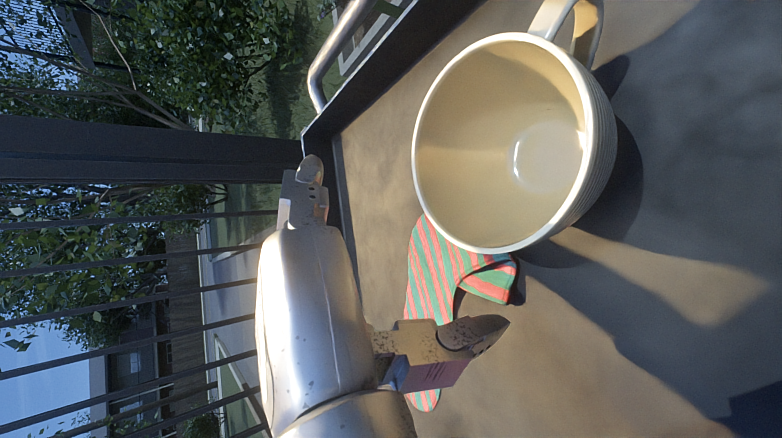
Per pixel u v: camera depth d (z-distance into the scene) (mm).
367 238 414
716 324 146
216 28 2238
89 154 843
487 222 199
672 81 154
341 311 119
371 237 405
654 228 163
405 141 334
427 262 311
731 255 141
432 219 188
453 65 169
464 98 196
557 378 210
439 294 298
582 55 157
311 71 415
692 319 152
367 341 121
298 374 104
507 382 243
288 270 122
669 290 159
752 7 132
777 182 129
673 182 156
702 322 150
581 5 138
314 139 470
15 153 771
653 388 167
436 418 316
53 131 809
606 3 175
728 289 142
